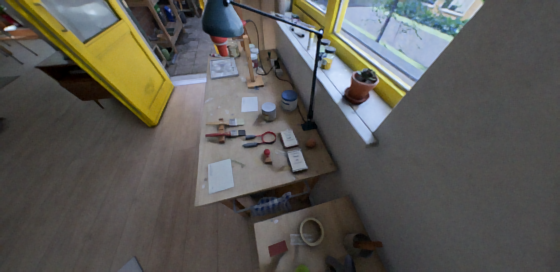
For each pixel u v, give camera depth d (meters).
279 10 1.091
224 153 0.712
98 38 1.240
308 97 0.887
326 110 0.700
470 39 0.220
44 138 1.615
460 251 0.286
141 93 1.629
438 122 0.280
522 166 0.198
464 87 0.237
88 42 1.160
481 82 0.218
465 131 0.246
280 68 1.154
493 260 0.244
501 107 0.205
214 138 0.765
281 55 1.307
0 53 2.702
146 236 1.114
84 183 1.337
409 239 0.393
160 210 1.225
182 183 1.367
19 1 0.850
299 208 1.270
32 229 1.117
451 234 0.295
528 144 0.190
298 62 0.934
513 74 0.191
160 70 1.980
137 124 1.782
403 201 0.388
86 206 1.224
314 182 0.895
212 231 1.148
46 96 2.032
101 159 1.486
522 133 0.193
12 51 2.762
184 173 1.426
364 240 0.495
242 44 1.475
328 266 0.487
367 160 0.492
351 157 0.578
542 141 0.180
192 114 1.916
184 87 2.264
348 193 0.654
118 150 1.556
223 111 0.890
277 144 0.755
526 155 0.193
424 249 0.358
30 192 1.275
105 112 1.885
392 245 0.458
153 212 1.214
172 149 1.586
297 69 0.977
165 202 1.263
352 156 0.570
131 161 1.484
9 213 1.175
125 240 1.095
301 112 0.908
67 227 1.132
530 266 0.208
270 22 1.469
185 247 1.082
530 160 0.191
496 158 0.219
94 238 1.096
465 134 0.246
